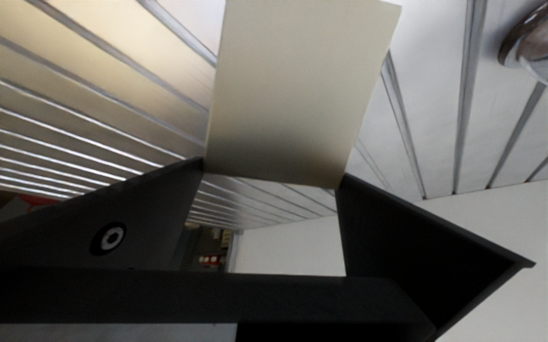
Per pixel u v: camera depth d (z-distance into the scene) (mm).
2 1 118
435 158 286
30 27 130
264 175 85
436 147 260
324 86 76
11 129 226
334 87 76
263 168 84
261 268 645
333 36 71
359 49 73
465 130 229
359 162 297
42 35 135
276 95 76
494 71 160
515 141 250
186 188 70
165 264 62
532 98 193
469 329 311
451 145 256
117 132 231
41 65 155
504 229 349
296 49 71
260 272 638
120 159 288
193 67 156
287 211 560
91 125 220
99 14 124
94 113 203
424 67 157
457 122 216
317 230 594
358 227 70
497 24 129
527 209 346
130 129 226
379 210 60
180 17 125
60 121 214
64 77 165
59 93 180
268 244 687
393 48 143
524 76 164
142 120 212
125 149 264
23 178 349
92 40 140
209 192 413
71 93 180
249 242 756
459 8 121
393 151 269
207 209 535
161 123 220
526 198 354
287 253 614
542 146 258
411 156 298
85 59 150
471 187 388
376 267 57
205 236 2508
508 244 336
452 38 137
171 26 134
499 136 238
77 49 144
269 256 653
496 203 376
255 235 757
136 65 162
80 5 120
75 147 260
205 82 169
